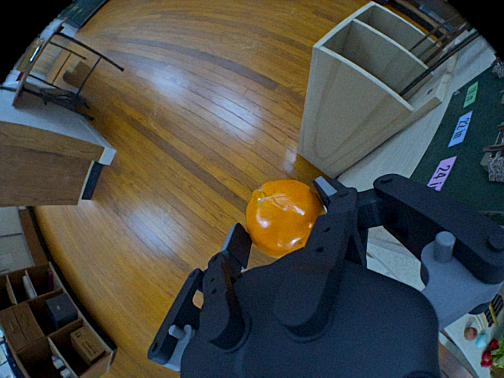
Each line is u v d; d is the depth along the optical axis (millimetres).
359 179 328
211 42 722
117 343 1175
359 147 395
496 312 157
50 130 456
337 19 578
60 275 1192
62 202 777
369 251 218
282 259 64
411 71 199
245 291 61
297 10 604
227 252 106
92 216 1018
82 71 793
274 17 638
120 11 743
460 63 92
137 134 871
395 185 53
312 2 569
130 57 811
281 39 665
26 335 509
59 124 565
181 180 859
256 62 710
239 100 756
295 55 673
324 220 56
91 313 1194
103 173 953
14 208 980
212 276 73
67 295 1092
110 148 863
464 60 79
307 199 101
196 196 857
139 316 1051
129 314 1070
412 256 100
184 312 79
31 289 810
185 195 866
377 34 174
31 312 681
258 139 770
